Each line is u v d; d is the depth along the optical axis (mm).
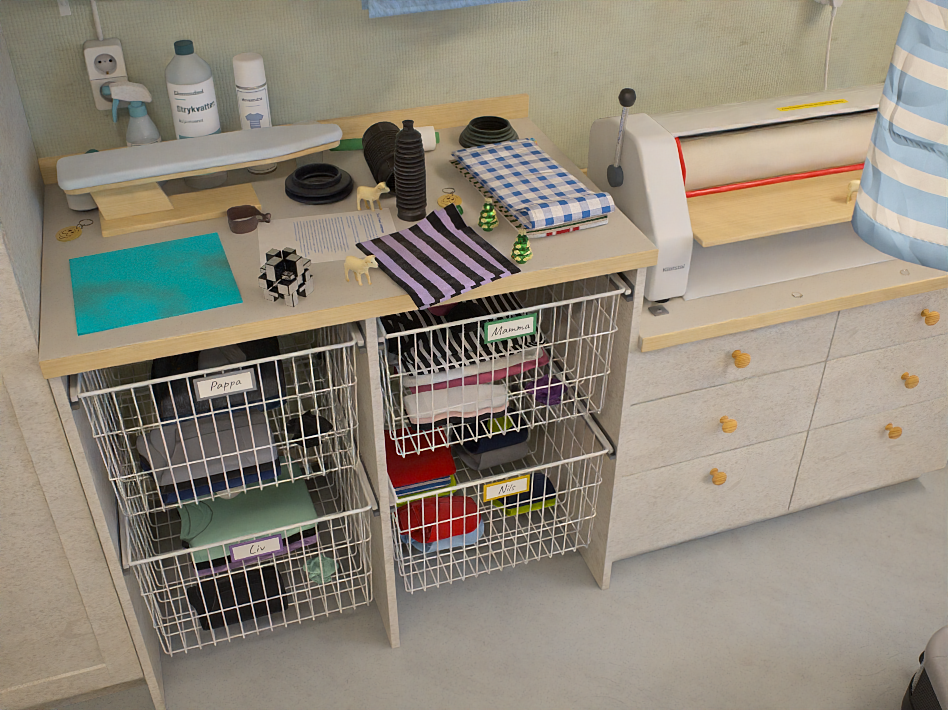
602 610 2187
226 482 1721
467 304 2023
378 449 1773
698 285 1954
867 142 2000
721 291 1939
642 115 1900
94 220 1769
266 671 2056
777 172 1974
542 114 2177
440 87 2062
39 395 1499
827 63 2273
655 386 1933
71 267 1628
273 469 1778
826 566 2289
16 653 1787
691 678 2042
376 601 2200
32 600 1730
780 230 1850
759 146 1930
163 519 2413
